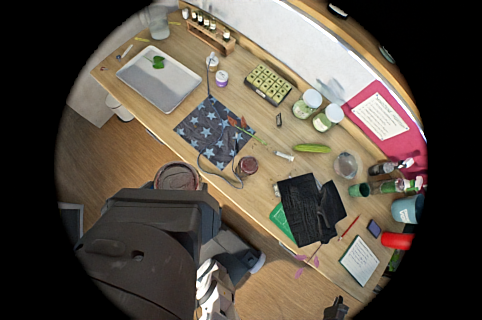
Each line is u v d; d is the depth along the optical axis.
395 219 0.731
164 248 0.088
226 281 0.965
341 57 0.556
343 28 0.357
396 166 0.598
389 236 0.667
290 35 0.617
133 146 1.492
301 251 0.644
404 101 0.406
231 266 1.260
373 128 0.684
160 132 0.656
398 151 0.673
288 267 1.481
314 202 0.681
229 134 0.696
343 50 0.530
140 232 0.087
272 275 1.446
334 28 0.364
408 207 0.641
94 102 1.232
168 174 0.221
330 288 1.492
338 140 0.774
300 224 0.661
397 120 0.571
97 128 1.470
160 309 0.060
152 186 0.217
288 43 0.653
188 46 0.760
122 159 1.454
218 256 1.261
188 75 0.723
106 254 0.066
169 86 0.699
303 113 0.713
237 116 0.718
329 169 0.735
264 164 0.694
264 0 0.550
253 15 0.638
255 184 0.671
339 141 0.774
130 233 0.084
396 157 0.704
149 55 0.717
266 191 0.672
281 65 0.746
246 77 0.736
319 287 1.480
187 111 0.691
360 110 0.666
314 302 1.443
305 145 0.702
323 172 0.727
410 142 0.592
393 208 0.733
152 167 1.483
